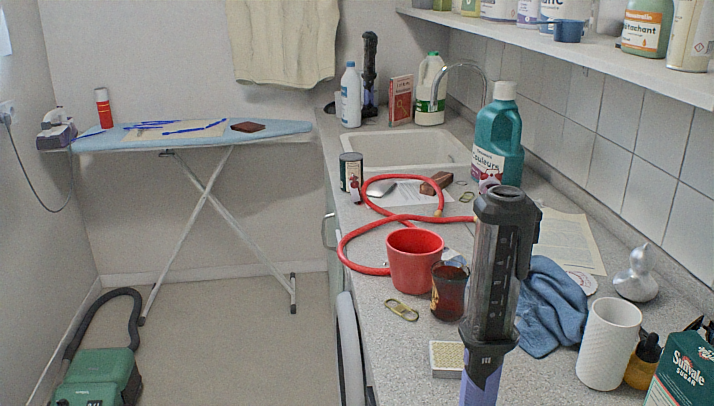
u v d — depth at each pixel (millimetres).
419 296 907
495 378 555
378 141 1866
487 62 1790
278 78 2082
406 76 1909
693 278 856
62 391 1581
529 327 784
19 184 1795
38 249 1918
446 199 1301
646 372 665
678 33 639
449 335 808
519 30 1108
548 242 1074
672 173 907
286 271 2621
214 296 2457
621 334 636
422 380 719
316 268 2634
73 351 2015
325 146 1737
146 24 2043
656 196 959
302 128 2044
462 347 757
